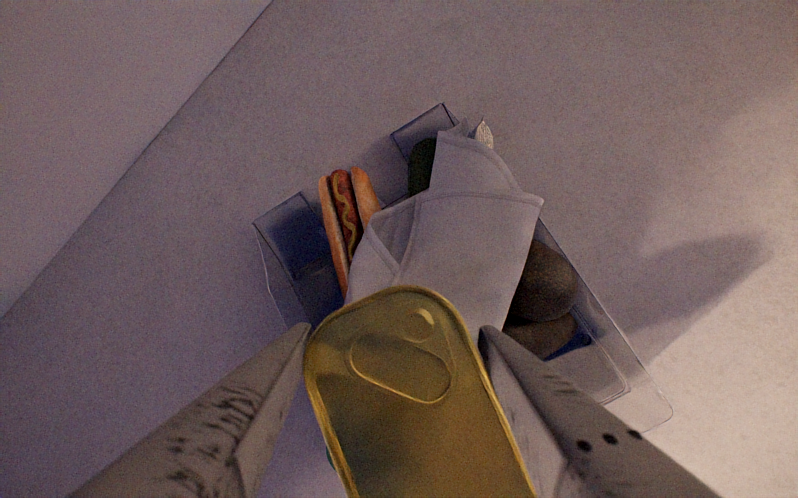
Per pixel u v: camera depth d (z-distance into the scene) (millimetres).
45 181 326
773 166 281
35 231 352
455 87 333
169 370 348
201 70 372
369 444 95
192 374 344
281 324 334
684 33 304
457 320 99
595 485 51
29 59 259
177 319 353
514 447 95
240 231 353
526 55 325
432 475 94
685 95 298
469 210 224
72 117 307
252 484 62
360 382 96
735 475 261
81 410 359
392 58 348
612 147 303
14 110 272
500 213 220
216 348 343
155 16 303
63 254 386
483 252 214
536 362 85
